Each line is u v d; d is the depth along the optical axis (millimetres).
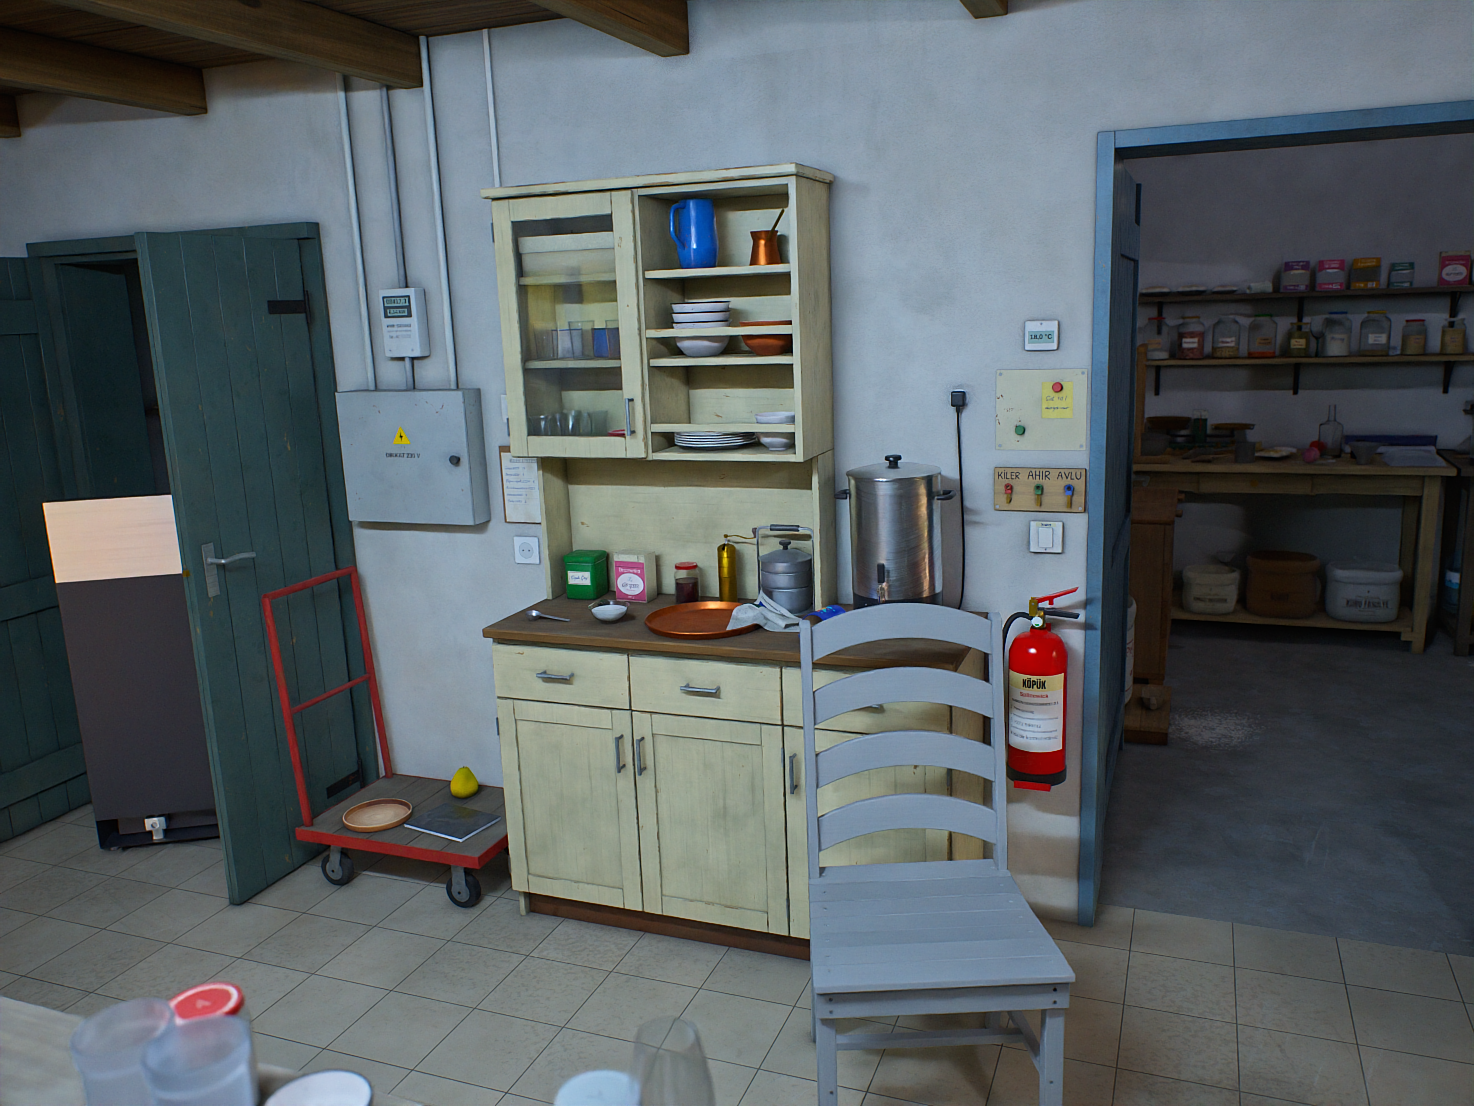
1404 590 5727
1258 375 5864
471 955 3131
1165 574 4743
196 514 3227
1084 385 2872
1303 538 5948
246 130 3609
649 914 3193
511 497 3529
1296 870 3412
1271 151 5637
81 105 3823
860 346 3056
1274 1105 2442
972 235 2895
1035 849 3174
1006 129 2815
